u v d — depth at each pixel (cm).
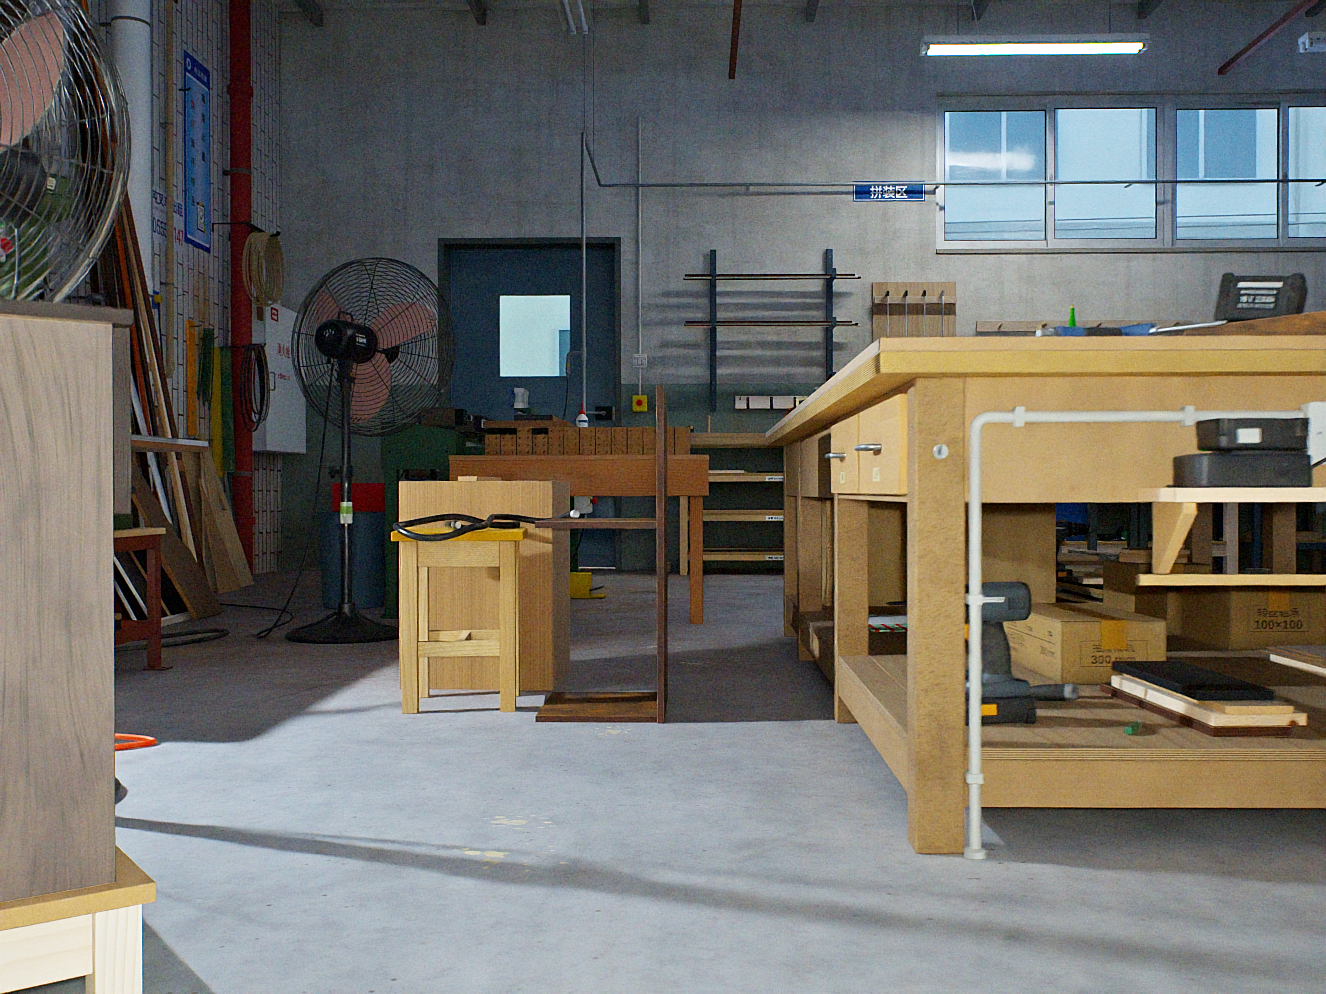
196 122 664.5
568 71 797.8
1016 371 168.6
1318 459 170.5
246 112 699.7
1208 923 147.2
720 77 795.7
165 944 140.9
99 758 111.7
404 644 285.9
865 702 230.0
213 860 173.0
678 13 795.9
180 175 645.6
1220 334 188.8
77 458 110.5
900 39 793.0
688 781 219.5
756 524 797.6
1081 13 790.4
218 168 696.9
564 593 339.2
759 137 795.5
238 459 699.0
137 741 255.4
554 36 797.8
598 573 772.2
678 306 797.5
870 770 227.9
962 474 174.6
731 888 160.4
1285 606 280.6
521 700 304.6
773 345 796.4
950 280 793.6
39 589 108.7
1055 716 199.4
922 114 793.1
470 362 820.6
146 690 320.9
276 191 793.3
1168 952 138.0
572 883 162.6
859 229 794.6
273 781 220.0
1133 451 174.4
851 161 794.3
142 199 554.4
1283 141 797.9
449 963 135.1
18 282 192.9
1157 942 141.0
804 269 795.6
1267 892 158.5
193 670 356.6
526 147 798.8
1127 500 174.5
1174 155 803.1
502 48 798.6
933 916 149.8
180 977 131.3
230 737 259.4
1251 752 174.4
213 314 689.3
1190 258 790.2
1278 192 802.3
